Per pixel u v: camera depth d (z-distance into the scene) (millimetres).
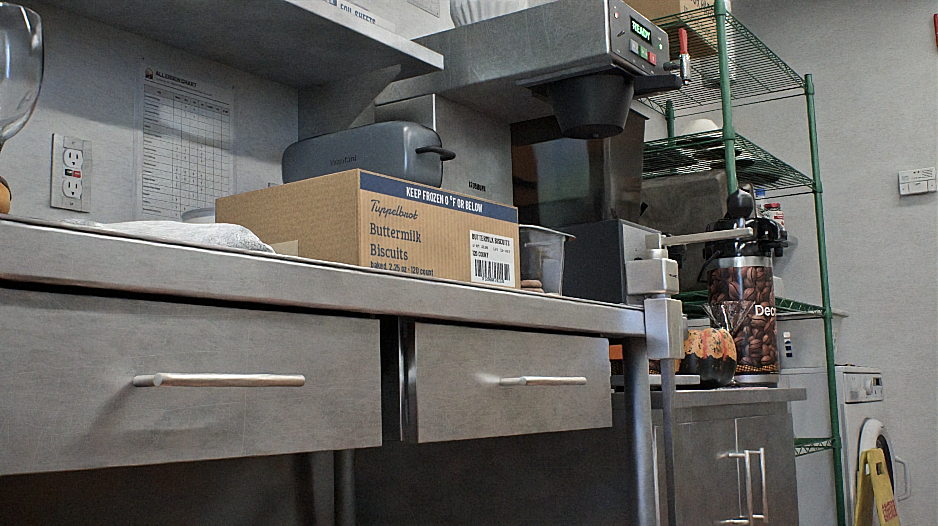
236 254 821
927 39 3890
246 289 826
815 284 4036
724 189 2677
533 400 1228
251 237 914
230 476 1793
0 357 655
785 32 4202
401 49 1840
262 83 1962
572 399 1312
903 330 3837
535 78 1965
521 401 1204
